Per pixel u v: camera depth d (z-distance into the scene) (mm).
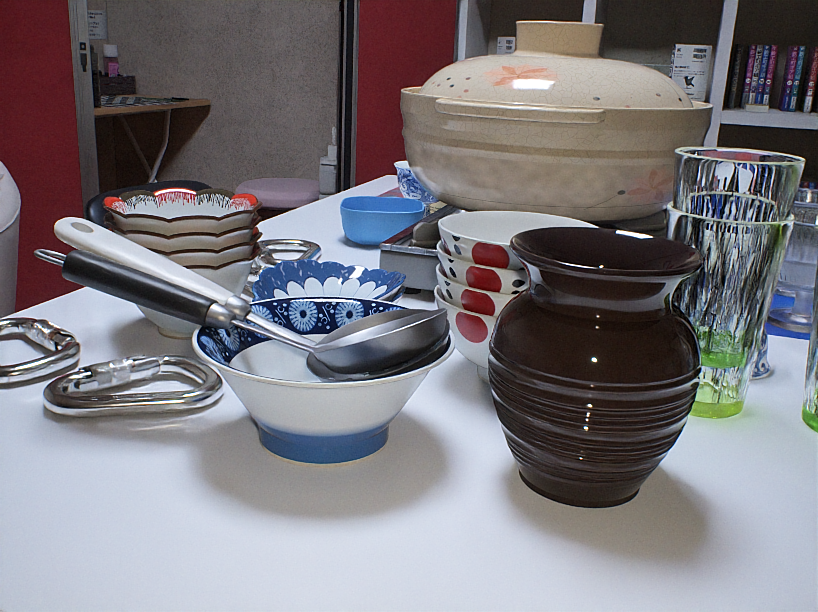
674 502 442
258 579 364
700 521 425
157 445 479
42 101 2394
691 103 766
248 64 3070
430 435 506
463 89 729
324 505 425
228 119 3158
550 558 389
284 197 2719
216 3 3048
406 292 792
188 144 3244
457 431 513
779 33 2468
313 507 423
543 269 400
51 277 2544
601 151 686
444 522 414
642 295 394
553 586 369
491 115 667
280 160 3132
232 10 3034
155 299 475
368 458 473
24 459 457
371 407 438
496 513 425
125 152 3349
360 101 2041
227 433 498
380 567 377
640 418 397
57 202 2487
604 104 690
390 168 2235
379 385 425
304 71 3006
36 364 555
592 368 391
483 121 696
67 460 458
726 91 2556
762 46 2376
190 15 3095
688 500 445
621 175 698
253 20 3018
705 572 383
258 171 3175
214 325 476
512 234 625
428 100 734
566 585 370
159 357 577
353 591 359
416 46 2245
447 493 442
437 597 358
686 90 2399
